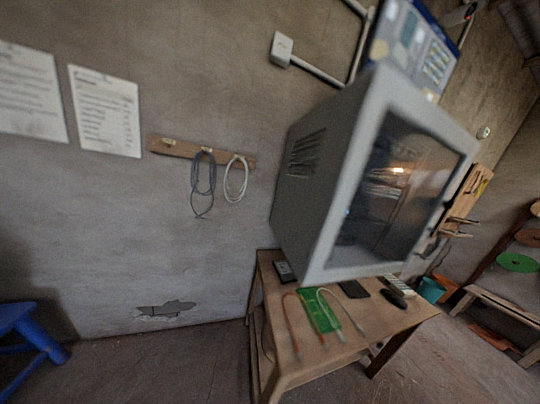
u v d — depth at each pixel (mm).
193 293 791
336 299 551
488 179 1308
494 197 1372
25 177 419
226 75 490
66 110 399
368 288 652
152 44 407
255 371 636
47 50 348
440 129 303
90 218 515
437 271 1717
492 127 1122
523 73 998
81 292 600
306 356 346
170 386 609
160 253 650
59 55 357
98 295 629
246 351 802
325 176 315
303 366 324
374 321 482
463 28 703
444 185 416
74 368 587
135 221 569
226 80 496
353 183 280
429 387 778
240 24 451
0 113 356
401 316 523
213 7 417
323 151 335
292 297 522
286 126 618
